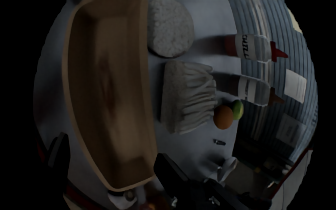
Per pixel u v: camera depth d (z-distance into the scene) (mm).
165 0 92
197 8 134
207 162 303
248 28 760
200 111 143
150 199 193
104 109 99
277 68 642
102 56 82
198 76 131
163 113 145
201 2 133
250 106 1251
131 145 131
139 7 61
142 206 187
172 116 124
